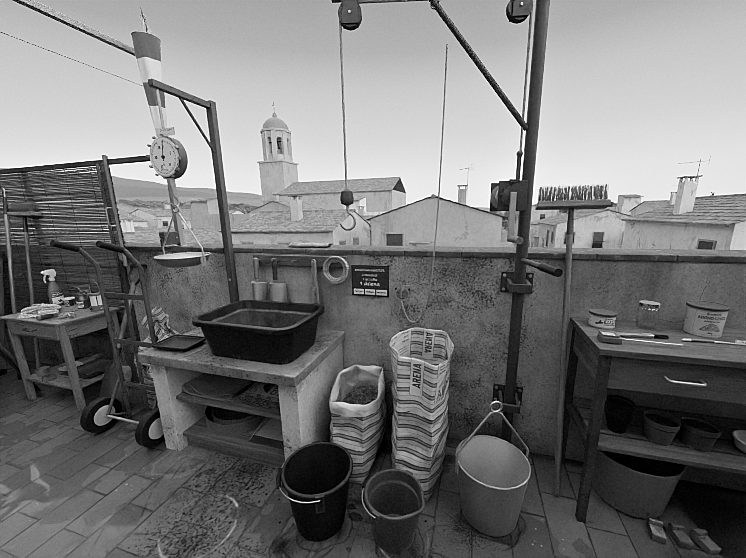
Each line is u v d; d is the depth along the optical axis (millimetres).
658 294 1338
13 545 1232
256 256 1868
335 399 1498
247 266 1930
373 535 1244
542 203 1399
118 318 2332
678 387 1084
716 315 1166
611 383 1144
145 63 1691
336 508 1205
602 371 1133
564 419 1535
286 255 1809
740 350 1078
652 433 1204
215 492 1451
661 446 1192
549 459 1605
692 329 1220
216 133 1762
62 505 1400
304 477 1371
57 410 2098
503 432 1565
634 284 1355
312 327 1574
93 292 2148
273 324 1756
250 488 1469
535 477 1500
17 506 1399
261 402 1536
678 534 1198
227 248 1895
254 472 1561
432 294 1625
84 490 1475
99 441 1798
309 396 1486
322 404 1625
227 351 1488
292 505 1203
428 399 1276
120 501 1414
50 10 1417
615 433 1266
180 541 1235
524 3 1157
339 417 1455
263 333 1343
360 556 1169
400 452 1394
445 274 1584
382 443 1741
